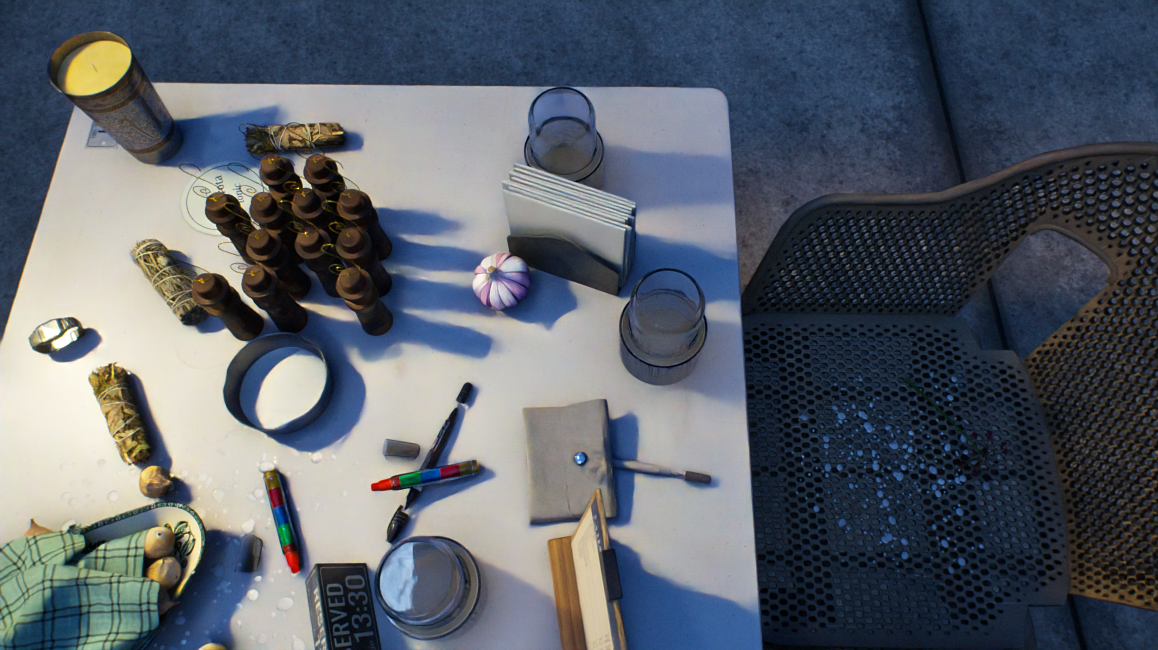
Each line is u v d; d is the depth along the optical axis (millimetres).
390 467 792
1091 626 1429
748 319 1164
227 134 941
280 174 809
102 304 860
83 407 817
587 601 669
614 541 763
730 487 781
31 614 673
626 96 957
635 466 781
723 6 1965
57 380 828
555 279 867
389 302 858
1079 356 1061
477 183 913
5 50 1929
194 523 741
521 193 767
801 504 1066
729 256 876
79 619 693
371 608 739
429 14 1963
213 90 964
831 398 1121
